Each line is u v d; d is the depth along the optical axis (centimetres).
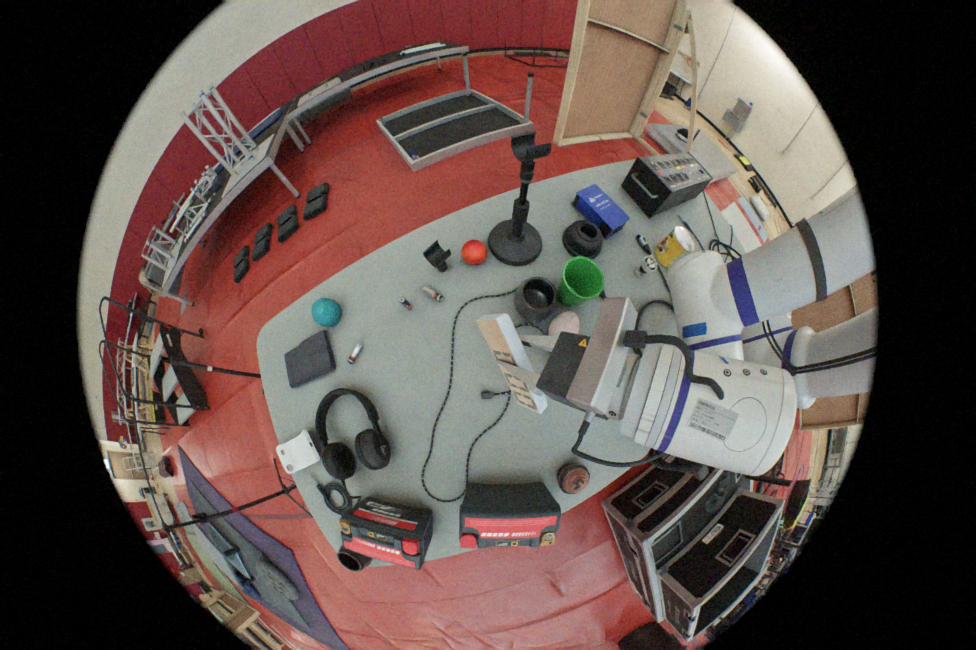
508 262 50.6
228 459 97.3
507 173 154.6
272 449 104.1
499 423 42.4
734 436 8.0
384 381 45.6
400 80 245.0
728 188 159.7
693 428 11.0
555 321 42.8
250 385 117.6
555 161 158.3
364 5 101.7
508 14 195.9
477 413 43.1
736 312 15.3
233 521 72.9
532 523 25.5
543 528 25.1
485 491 34.8
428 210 147.2
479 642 48.5
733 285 15.3
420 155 164.3
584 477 33.5
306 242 148.3
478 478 39.3
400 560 23.4
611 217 48.9
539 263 51.4
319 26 101.4
